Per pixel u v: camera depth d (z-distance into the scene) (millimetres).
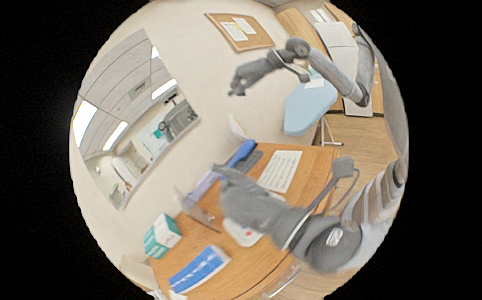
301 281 302
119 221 221
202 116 490
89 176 124
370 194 257
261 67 241
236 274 146
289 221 101
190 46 387
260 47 648
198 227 316
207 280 138
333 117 1525
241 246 212
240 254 193
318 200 98
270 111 763
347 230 50
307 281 269
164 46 305
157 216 371
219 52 491
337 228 63
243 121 629
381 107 569
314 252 62
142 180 340
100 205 150
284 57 203
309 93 605
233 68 558
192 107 457
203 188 431
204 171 516
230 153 595
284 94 871
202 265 164
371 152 674
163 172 401
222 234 262
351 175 69
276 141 824
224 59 516
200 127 489
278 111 821
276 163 373
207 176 440
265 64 237
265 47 705
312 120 409
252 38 601
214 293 94
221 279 138
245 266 160
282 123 861
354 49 409
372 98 684
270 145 467
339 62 812
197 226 321
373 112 820
